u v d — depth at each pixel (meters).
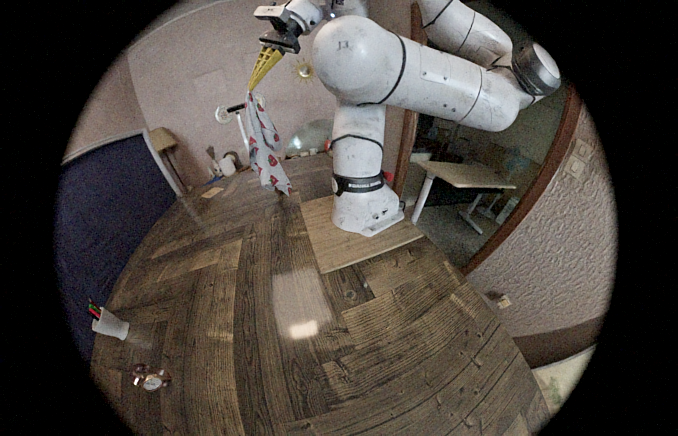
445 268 0.267
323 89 1.126
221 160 1.140
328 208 0.433
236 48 0.558
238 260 0.317
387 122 1.154
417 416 0.099
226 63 0.626
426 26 0.084
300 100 1.148
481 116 0.122
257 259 0.318
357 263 0.298
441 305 0.213
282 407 0.121
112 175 0.227
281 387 0.142
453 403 0.098
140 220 0.422
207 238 0.387
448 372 0.133
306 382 0.149
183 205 0.636
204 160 1.169
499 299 0.579
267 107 1.089
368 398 0.129
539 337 0.278
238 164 1.290
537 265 0.353
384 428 0.095
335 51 0.082
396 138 1.143
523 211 0.397
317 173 0.695
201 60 0.492
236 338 0.190
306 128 1.389
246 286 0.266
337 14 0.108
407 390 0.129
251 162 0.361
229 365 0.155
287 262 0.309
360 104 0.203
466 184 0.735
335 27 0.063
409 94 0.136
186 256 0.332
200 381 0.124
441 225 1.519
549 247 0.287
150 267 0.297
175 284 0.259
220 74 0.677
